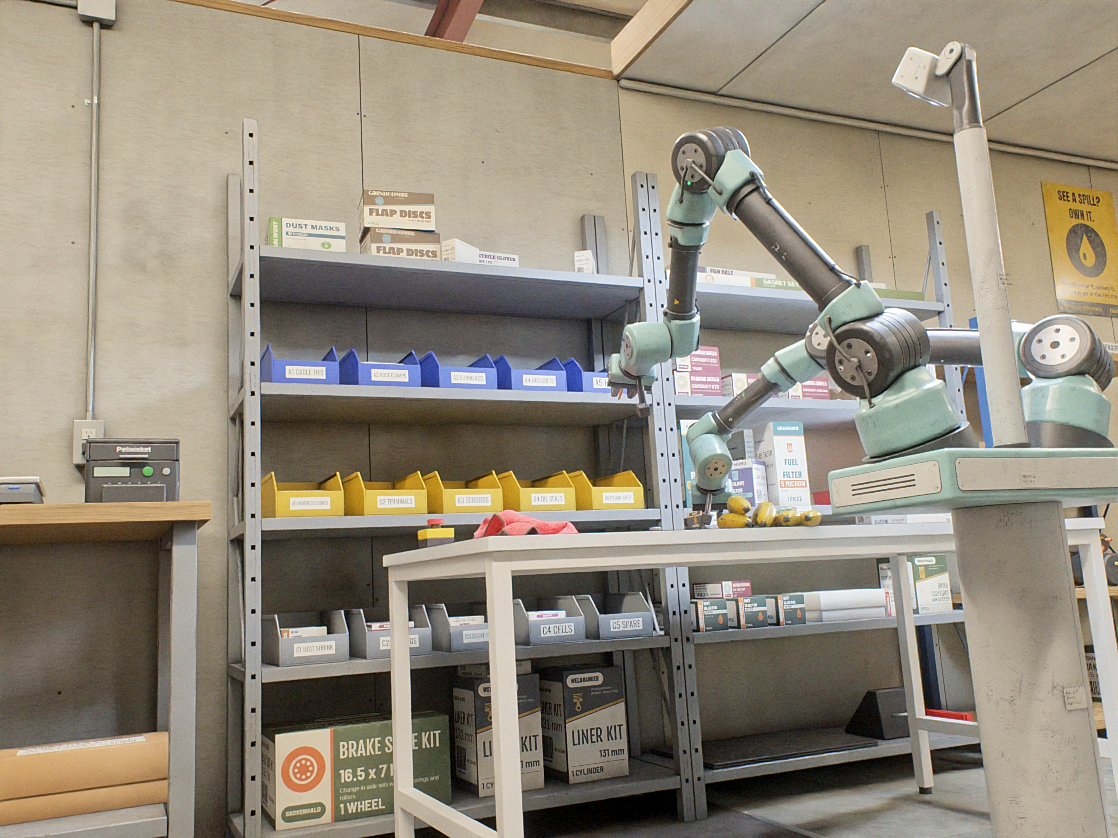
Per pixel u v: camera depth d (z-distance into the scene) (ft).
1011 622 5.182
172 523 7.084
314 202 10.024
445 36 23.209
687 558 6.456
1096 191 14.966
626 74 11.690
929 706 11.942
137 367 9.069
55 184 9.069
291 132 10.058
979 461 4.922
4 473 8.492
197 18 9.878
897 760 11.332
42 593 8.447
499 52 11.211
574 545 6.095
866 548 7.093
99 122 9.322
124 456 7.466
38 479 6.997
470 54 11.063
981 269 5.589
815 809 9.214
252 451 8.045
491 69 11.132
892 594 10.735
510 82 11.202
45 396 8.723
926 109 13.048
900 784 10.085
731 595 10.121
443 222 10.559
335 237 8.912
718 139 5.802
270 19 10.184
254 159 8.483
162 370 9.151
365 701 9.356
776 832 8.468
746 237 12.169
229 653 8.826
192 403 9.205
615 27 25.760
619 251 11.390
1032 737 5.074
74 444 8.582
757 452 10.566
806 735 10.617
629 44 11.410
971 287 13.578
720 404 9.977
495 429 10.377
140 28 9.633
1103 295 14.614
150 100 9.548
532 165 11.126
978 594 5.324
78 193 9.134
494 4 24.398
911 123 13.431
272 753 8.064
